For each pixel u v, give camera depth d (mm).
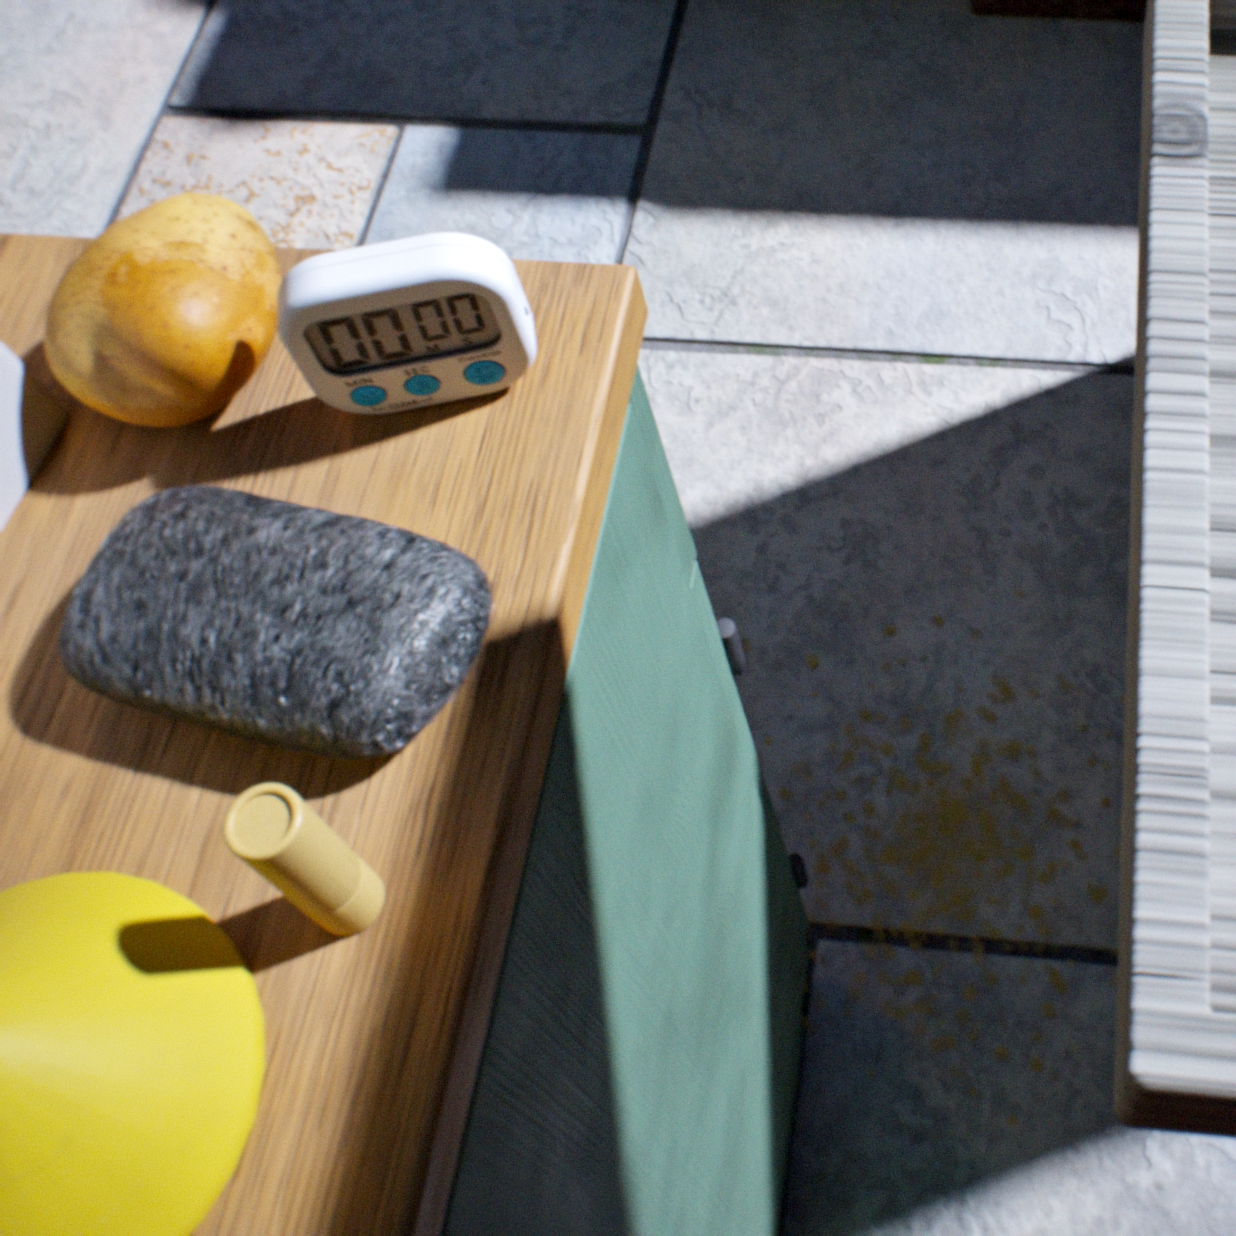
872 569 1472
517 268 596
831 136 1757
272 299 554
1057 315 1613
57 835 488
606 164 1753
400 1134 437
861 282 1648
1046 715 1387
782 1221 1188
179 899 466
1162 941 255
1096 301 1619
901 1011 1263
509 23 1879
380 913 470
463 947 463
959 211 1691
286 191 1758
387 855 479
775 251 1676
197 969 447
